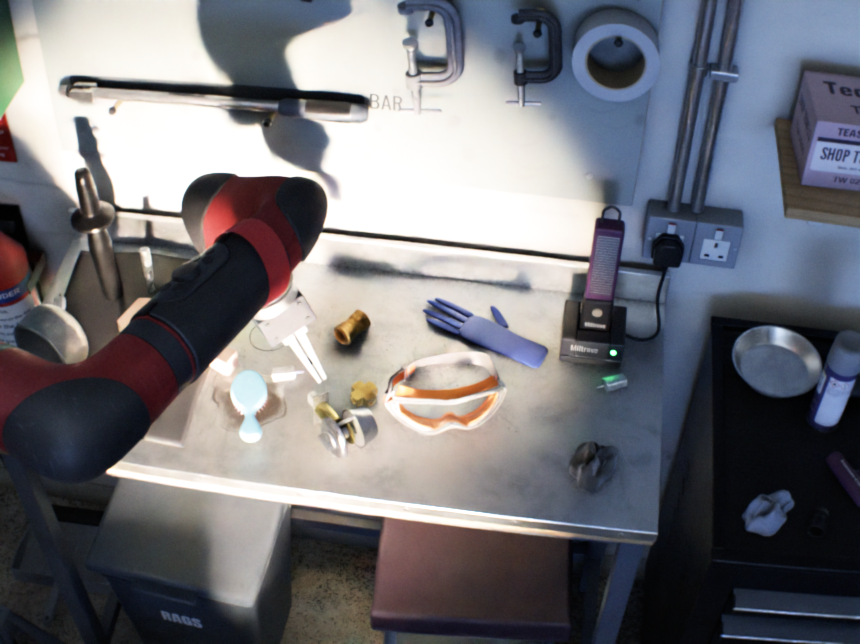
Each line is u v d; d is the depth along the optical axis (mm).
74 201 2005
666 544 2152
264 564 2071
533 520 1659
